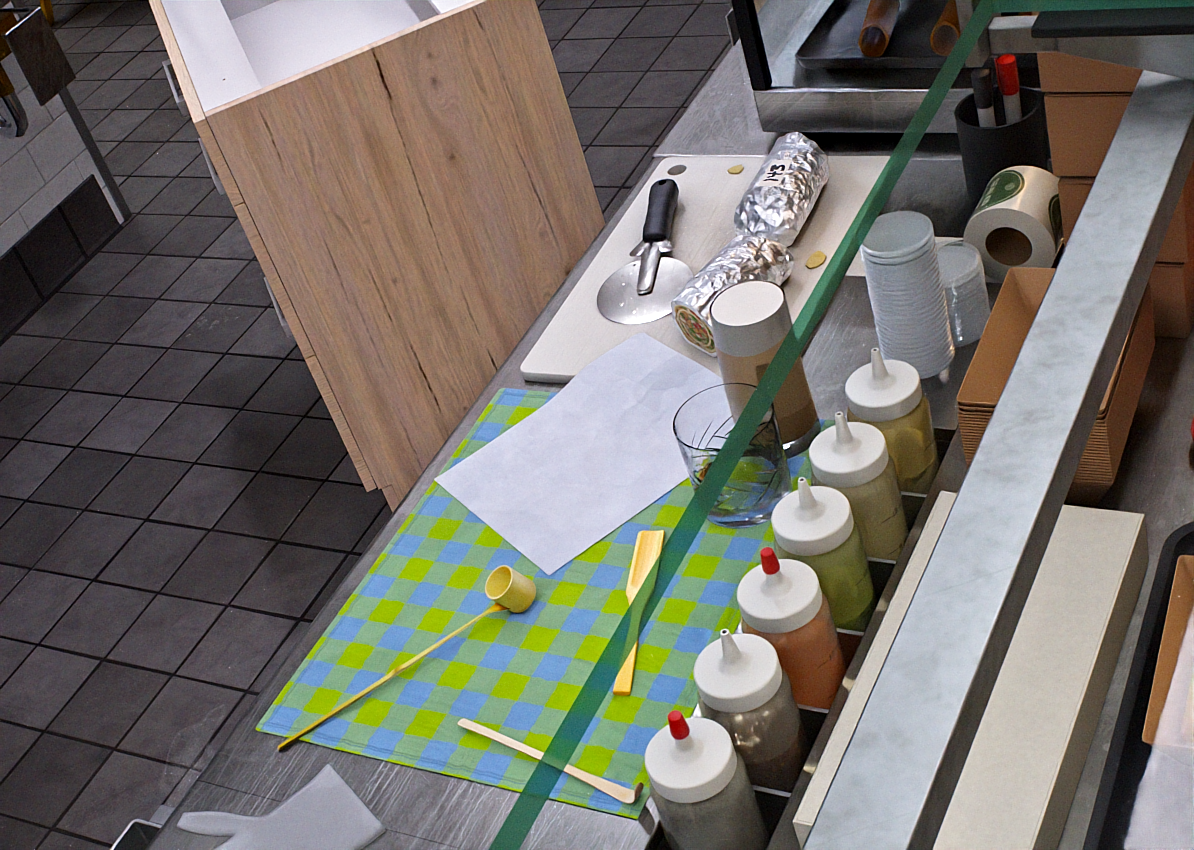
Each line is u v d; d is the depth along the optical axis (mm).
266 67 2725
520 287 2720
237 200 2490
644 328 1654
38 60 3364
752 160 1840
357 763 1331
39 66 3368
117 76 4834
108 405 3482
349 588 1496
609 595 1397
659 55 4010
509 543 1482
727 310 1405
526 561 1457
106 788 2621
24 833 2595
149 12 5162
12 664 2918
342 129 2483
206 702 2709
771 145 1879
